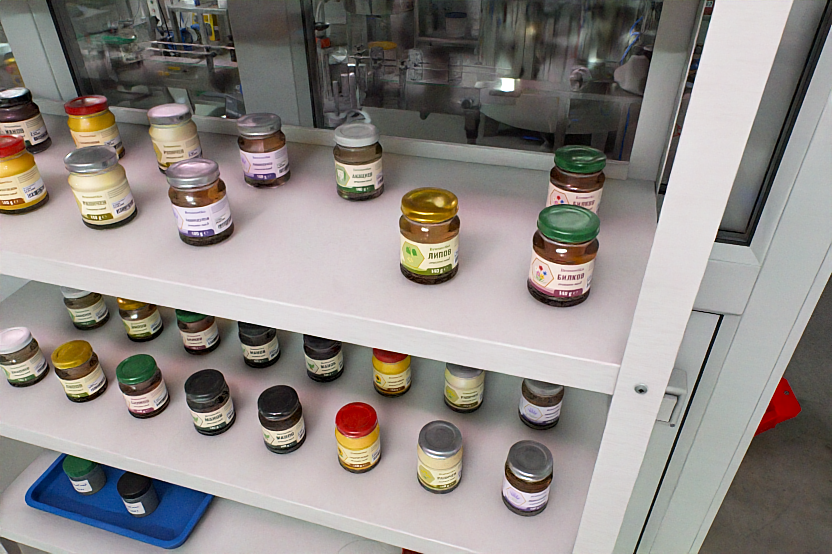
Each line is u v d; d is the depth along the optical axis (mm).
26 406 832
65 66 915
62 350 815
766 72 317
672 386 812
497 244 597
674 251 388
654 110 665
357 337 520
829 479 2076
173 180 558
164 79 3363
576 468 739
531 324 496
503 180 712
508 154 733
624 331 488
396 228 624
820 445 2194
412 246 520
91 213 612
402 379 820
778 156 699
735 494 2032
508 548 655
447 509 695
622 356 464
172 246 600
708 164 351
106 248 599
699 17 579
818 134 654
